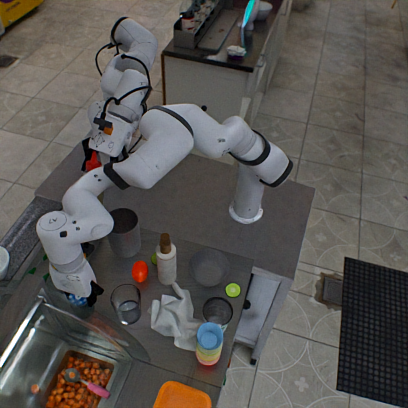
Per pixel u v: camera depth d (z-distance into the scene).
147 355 0.984
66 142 2.869
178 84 2.066
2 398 0.901
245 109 2.523
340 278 2.195
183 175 1.514
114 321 1.039
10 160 2.720
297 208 1.424
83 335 0.999
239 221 1.363
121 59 1.142
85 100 3.229
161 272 1.067
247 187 1.246
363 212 2.533
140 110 1.301
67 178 1.476
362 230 2.434
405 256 2.314
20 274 1.098
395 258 2.302
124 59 1.153
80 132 2.952
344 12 4.701
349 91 3.490
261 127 3.087
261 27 2.139
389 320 2.031
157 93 3.341
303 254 2.294
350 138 3.040
